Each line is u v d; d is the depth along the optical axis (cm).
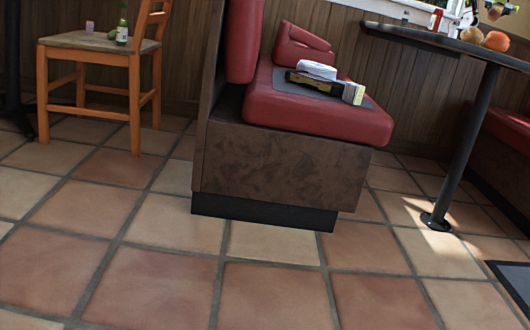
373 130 114.5
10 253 82.9
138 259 95.9
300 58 163.3
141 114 199.7
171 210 121.4
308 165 117.4
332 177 120.1
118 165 140.9
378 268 116.9
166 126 190.9
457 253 135.4
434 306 104.8
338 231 133.0
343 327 90.4
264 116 109.2
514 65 109.1
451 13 205.1
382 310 98.9
